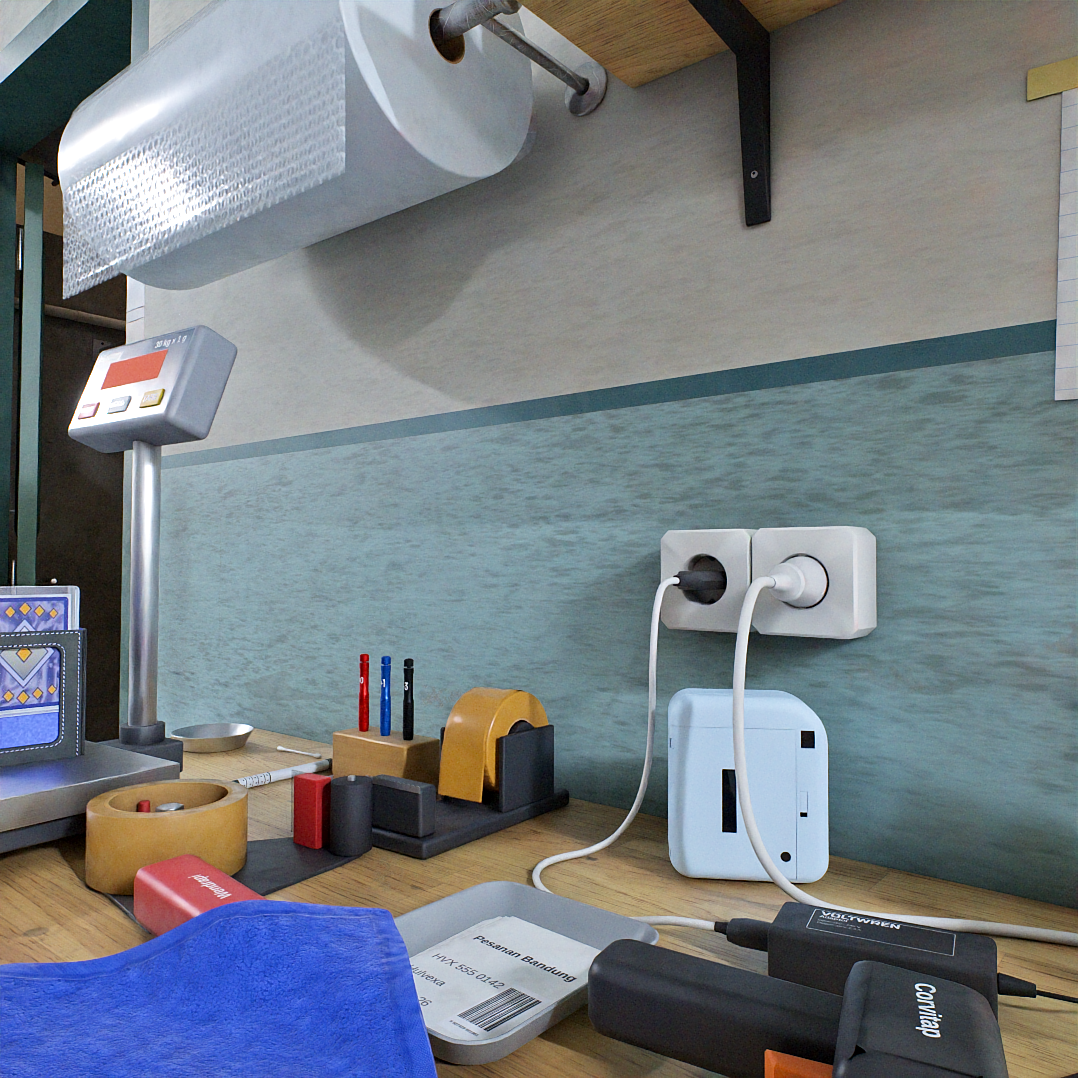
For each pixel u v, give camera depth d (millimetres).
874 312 630
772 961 440
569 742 796
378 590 973
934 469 601
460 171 715
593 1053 377
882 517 622
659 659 738
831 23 656
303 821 642
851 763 632
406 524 946
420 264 942
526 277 844
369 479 988
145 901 487
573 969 440
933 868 594
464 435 893
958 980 400
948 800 589
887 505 620
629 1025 349
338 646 1016
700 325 721
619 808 753
